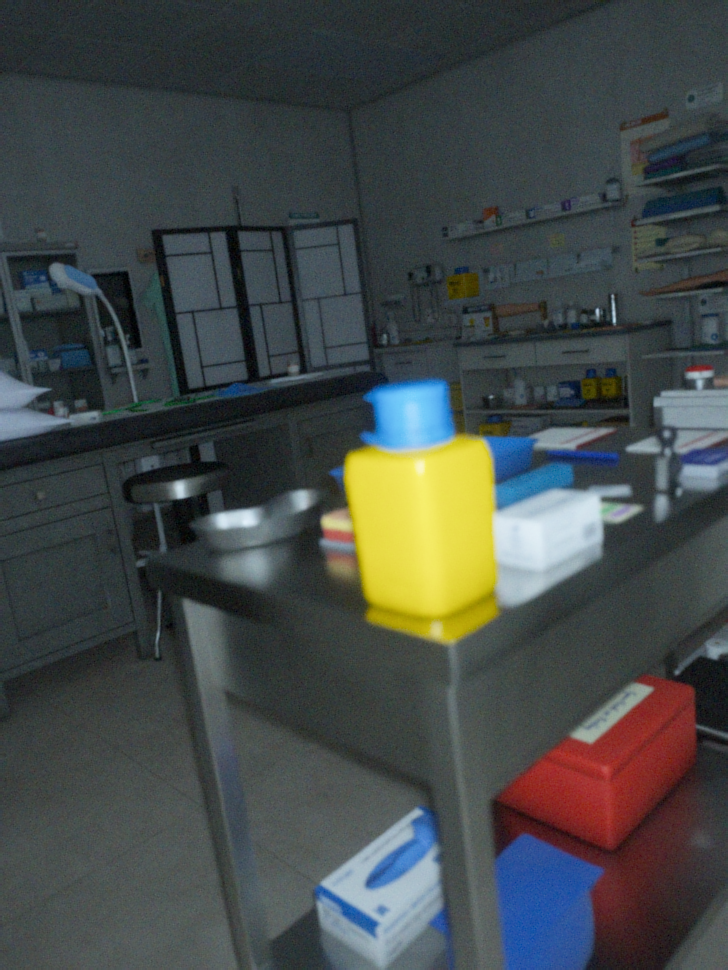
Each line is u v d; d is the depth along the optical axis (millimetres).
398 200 5962
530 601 686
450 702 654
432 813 1261
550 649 769
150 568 969
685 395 1760
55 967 1460
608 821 1204
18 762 2223
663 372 4669
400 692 734
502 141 5204
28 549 2519
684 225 4470
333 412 3377
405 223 5966
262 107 5557
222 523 1006
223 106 5339
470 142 5383
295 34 4394
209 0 3803
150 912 1569
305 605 746
